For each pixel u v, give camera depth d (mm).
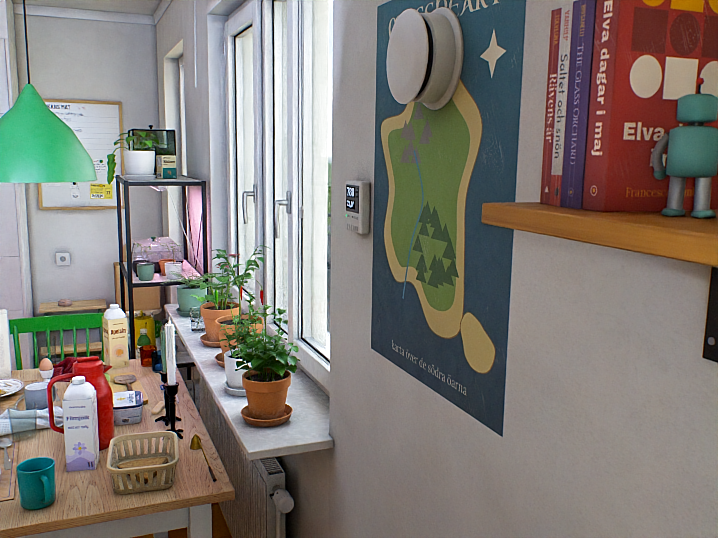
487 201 1035
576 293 860
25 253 4398
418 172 1238
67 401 1750
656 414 749
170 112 4578
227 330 2246
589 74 583
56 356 4647
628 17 552
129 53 4765
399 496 1387
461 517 1157
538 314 934
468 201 1085
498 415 1036
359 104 1478
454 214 1127
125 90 4794
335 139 1624
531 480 968
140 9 4565
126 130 4839
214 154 3140
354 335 1573
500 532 1048
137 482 1724
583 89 591
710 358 676
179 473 1781
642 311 760
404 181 1293
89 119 4727
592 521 853
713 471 684
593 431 844
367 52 1424
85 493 1670
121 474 1651
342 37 1550
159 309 4865
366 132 1450
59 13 4556
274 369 1781
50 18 4550
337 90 1596
